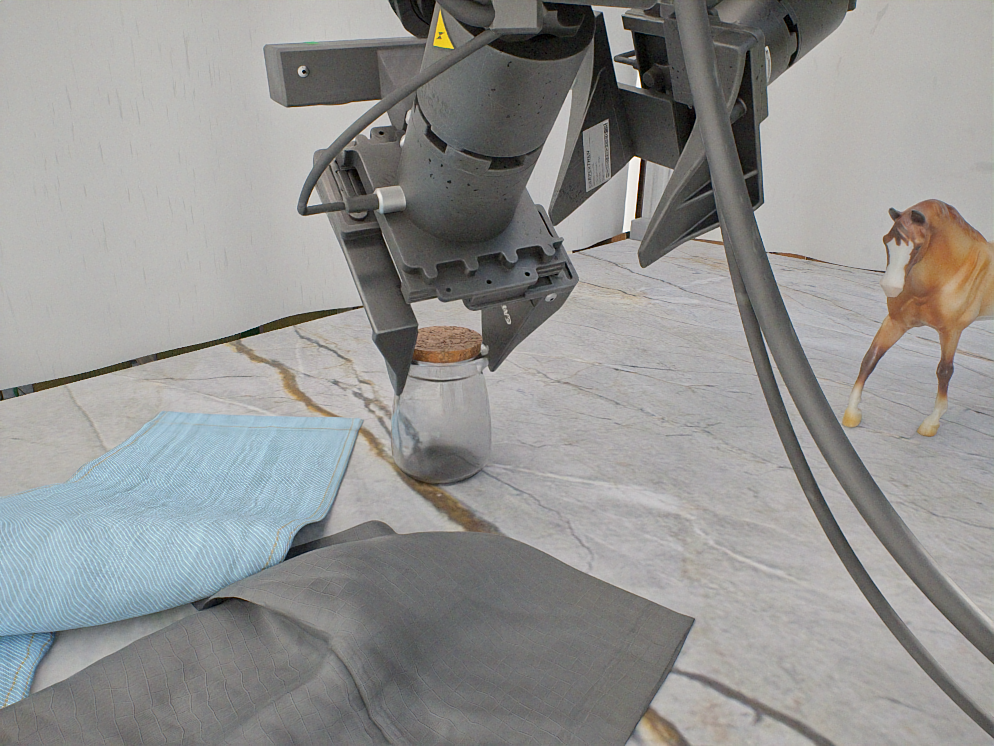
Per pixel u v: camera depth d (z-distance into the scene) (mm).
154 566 303
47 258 531
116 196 556
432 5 296
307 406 519
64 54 507
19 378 542
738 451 469
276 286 685
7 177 501
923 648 187
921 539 383
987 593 344
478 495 415
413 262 330
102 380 556
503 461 452
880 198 883
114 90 536
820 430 181
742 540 380
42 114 506
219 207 614
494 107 272
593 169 482
